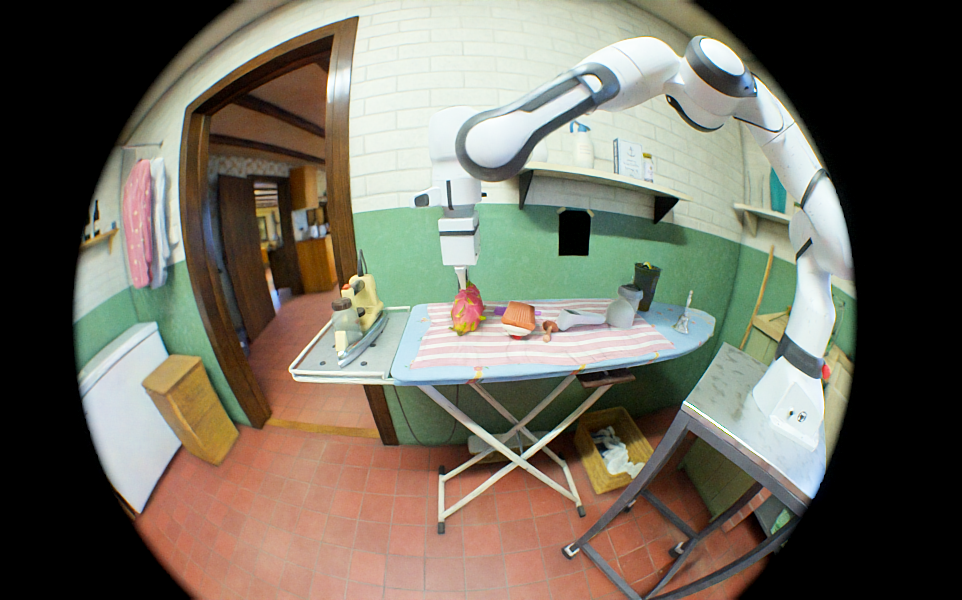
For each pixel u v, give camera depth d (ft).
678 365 3.773
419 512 2.903
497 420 3.913
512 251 2.820
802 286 0.464
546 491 3.136
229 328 3.393
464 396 3.657
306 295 12.326
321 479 3.220
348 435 4.184
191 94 1.123
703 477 2.168
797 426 0.408
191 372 2.624
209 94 1.295
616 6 1.107
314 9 1.074
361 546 2.287
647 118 2.053
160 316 2.762
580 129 1.957
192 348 3.127
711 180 2.330
